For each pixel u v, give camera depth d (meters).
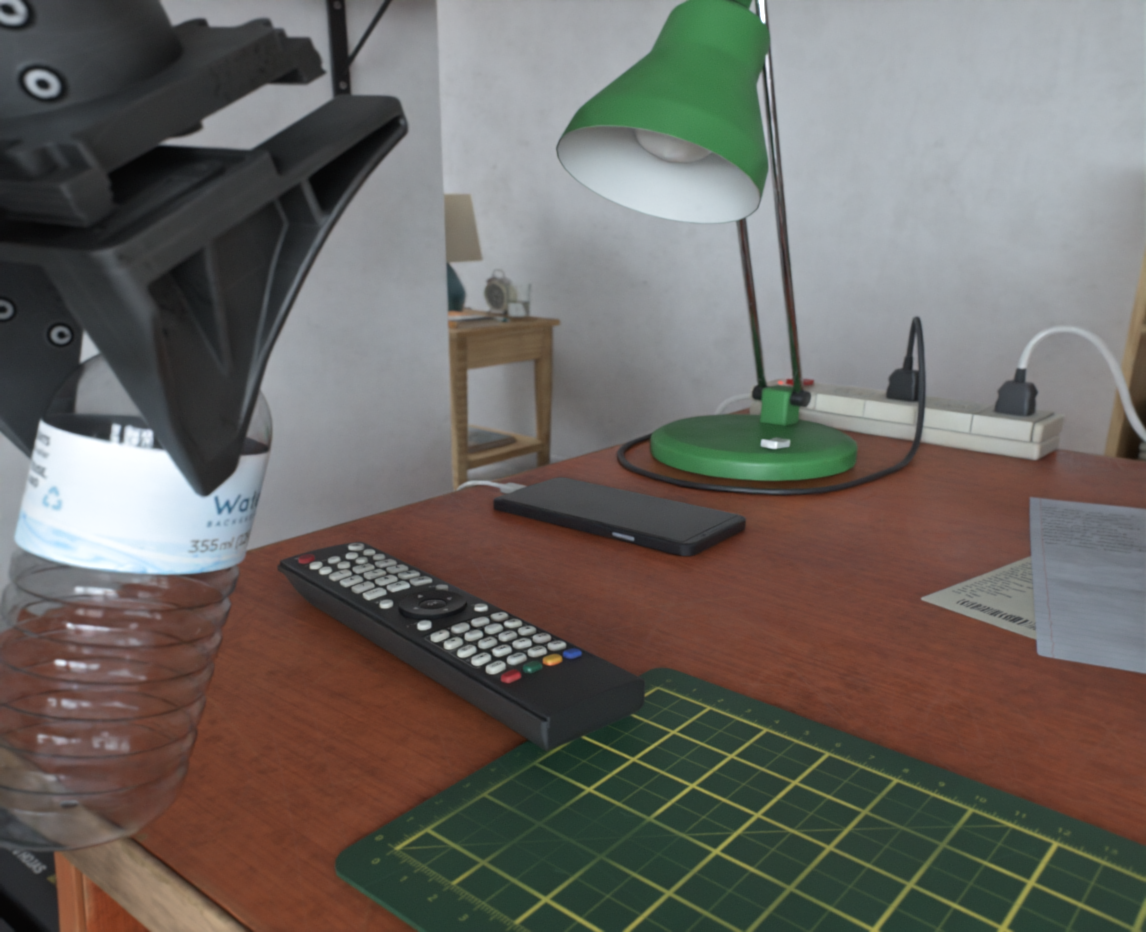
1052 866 0.324
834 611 0.515
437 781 0.364
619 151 0.697
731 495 0.709
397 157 1.175
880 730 0.403
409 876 0.312
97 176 0.198
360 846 0.326
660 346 2.760
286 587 0.538
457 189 3.108
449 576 0.554
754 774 0.367
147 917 0.330
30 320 0.272
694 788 0.358
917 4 2.155
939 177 2.200
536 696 0.383
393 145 0.258
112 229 0.199
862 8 2.226
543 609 0.511
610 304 2.836
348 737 0.393
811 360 2.484
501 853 0.323
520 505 0.655
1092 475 0.774
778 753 0.381
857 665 0.457
